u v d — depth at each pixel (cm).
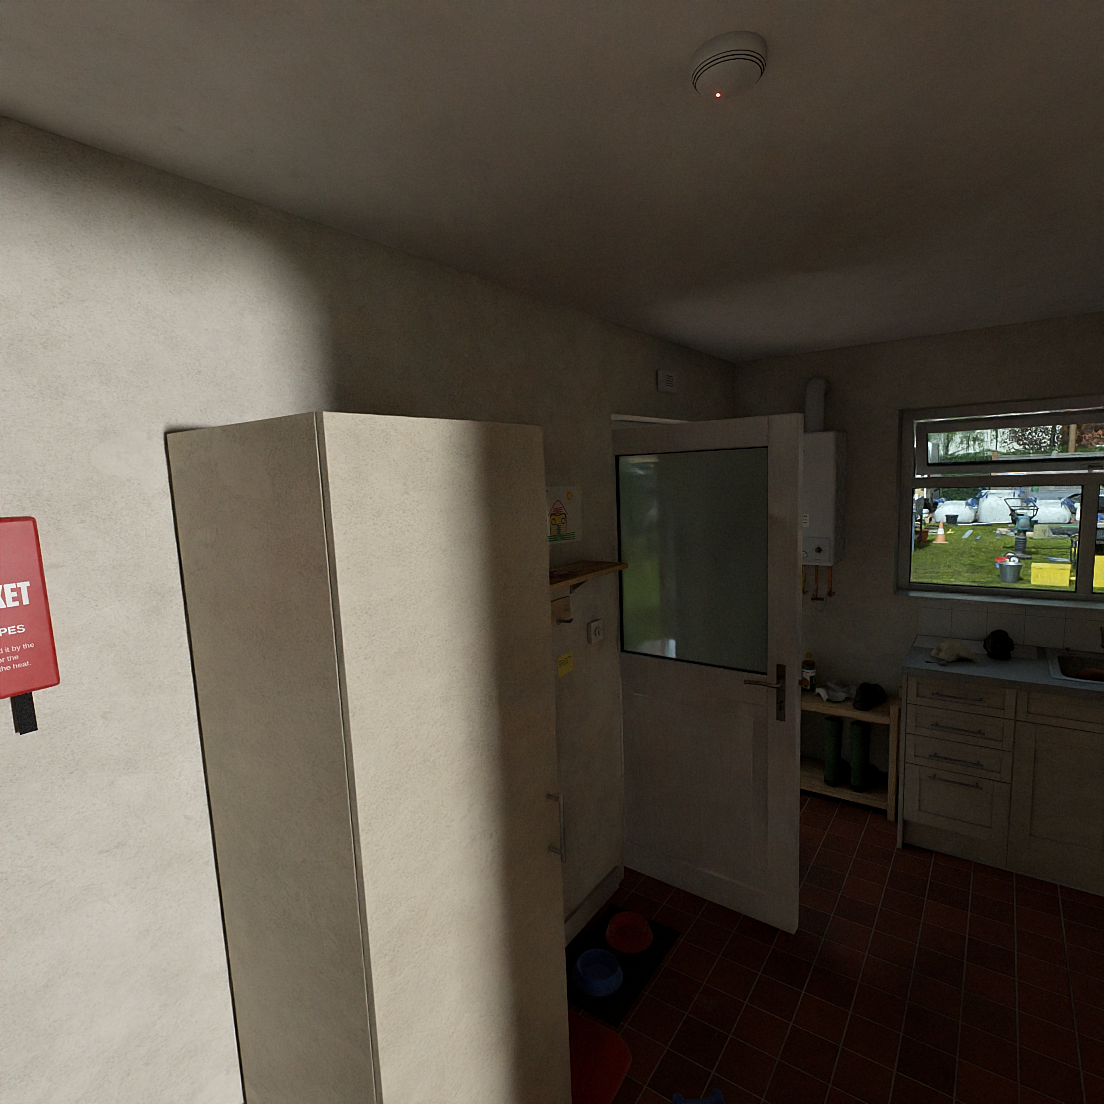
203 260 126.7
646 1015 213.7
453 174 126.6
